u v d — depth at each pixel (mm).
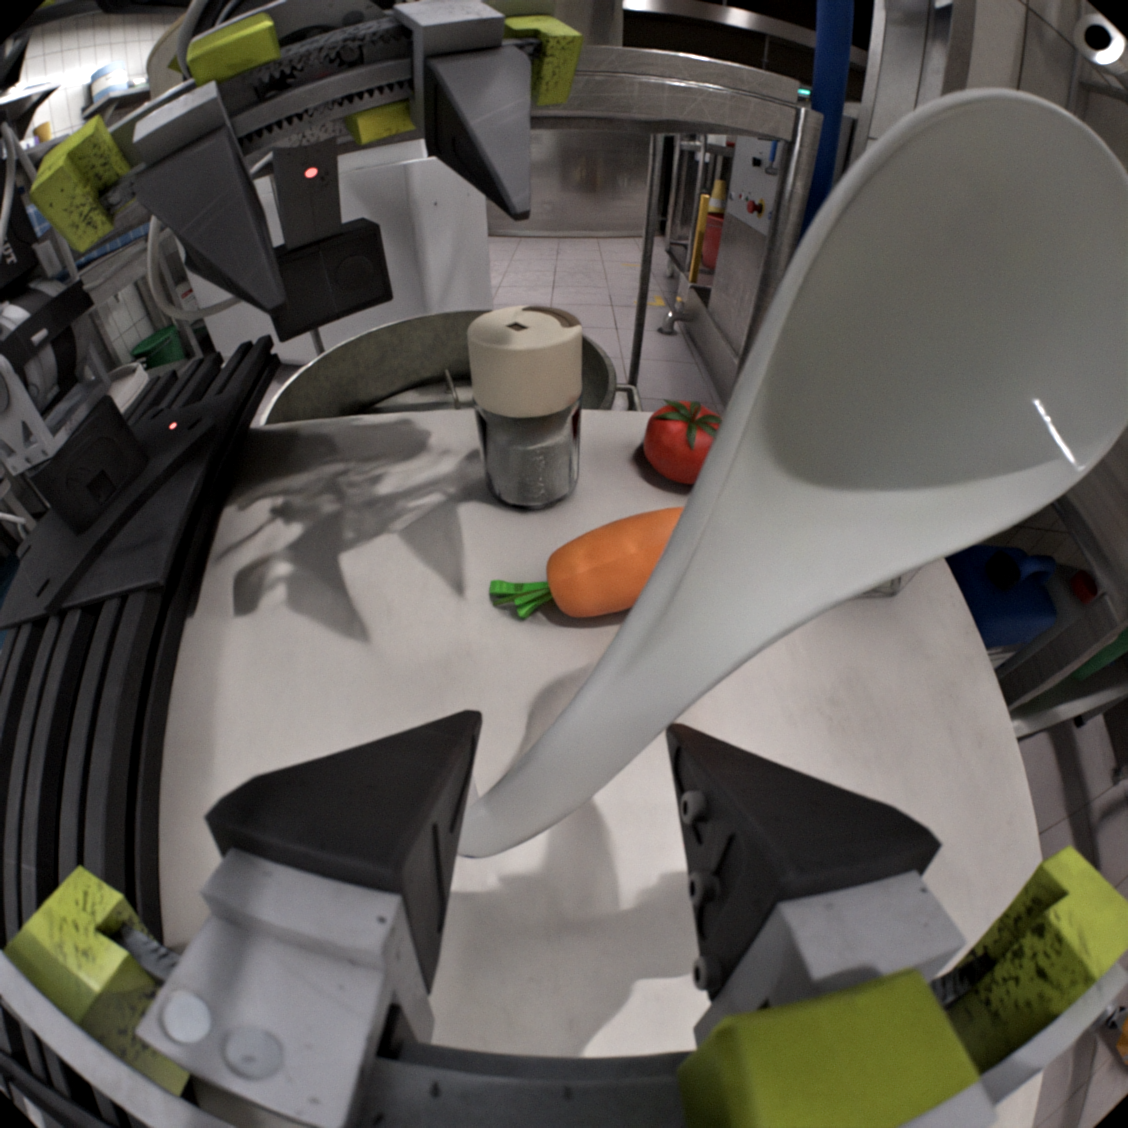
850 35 128
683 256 2081
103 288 873
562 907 148
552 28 74
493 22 59
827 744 186
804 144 199
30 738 123
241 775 170
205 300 1326
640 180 2689
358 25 55
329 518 270
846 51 142
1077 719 700
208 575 242
